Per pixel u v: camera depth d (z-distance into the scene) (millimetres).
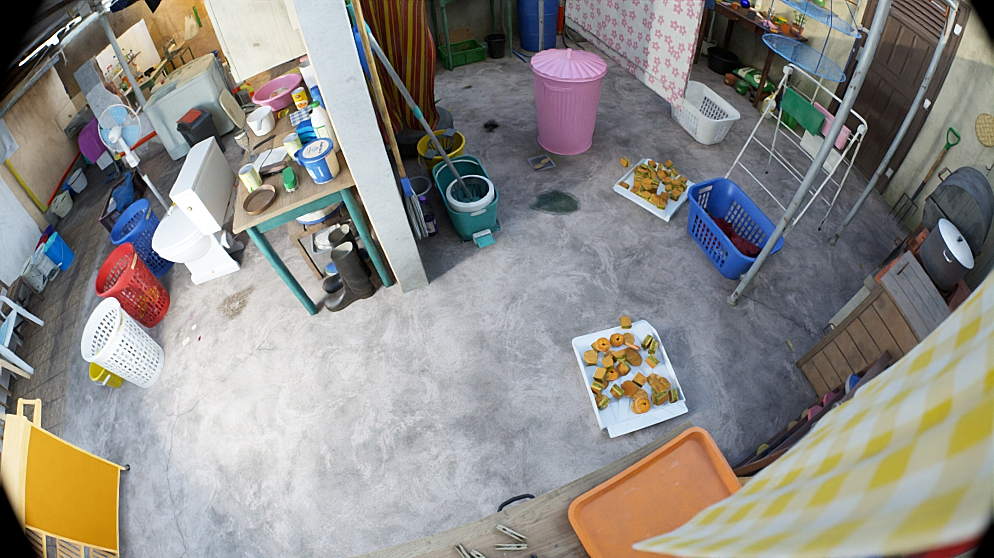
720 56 3521
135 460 1488
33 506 608
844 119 952
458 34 3658
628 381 1734
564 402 1713
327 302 2006
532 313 1976
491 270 2134
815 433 254
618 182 2421
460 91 3244
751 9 2578
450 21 3527
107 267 1756
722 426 1582
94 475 1138
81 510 936
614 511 801
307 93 1982
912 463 74
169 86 2790
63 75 2879
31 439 761
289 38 1055
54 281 2386
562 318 1952
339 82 1107
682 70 1841
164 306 2056
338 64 1057
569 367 1806
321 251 2246
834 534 77
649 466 854
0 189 1761
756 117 2985
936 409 93
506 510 822
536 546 770
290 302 2079
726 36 3372
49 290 2319
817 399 1502
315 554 1331
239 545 1312
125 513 1285
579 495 833
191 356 1890
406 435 1654
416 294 2071
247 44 994
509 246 2221
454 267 2157
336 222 1900
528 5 3238
